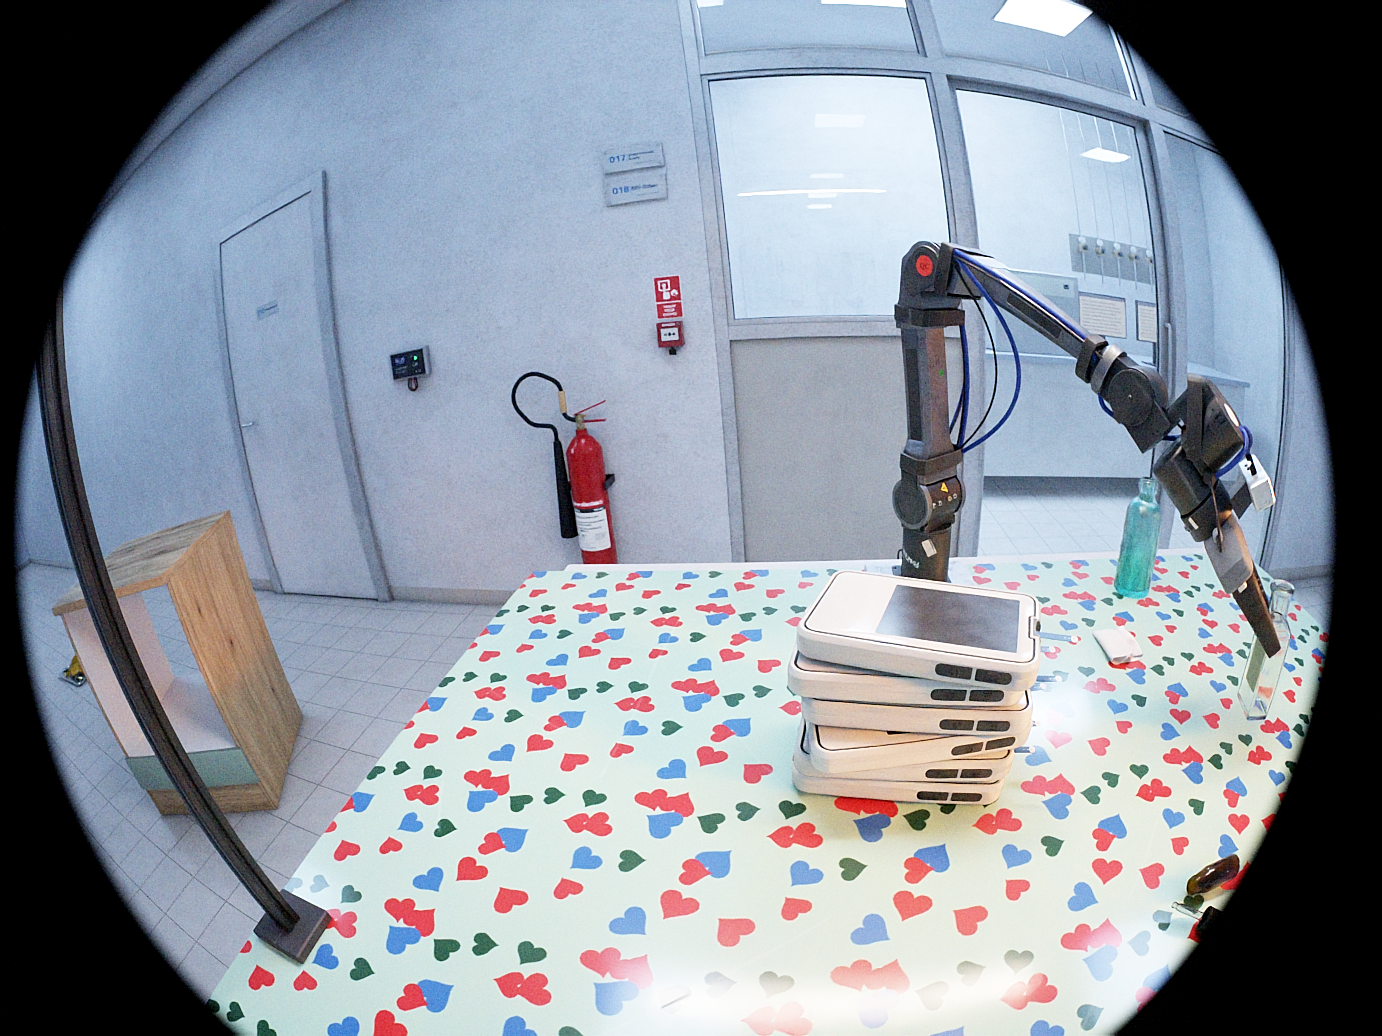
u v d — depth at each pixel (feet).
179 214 7.590
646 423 7.609
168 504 10.396
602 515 7.698
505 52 5.933
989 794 1.370
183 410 9.258
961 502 2.365
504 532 8.607
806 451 7.409
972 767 1.366
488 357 7.668
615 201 6.571
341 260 7.484
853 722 1.432
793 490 7.627
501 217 6.905
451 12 5.691
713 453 7.587
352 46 6.004
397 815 1.581
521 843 1.496
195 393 9.020
